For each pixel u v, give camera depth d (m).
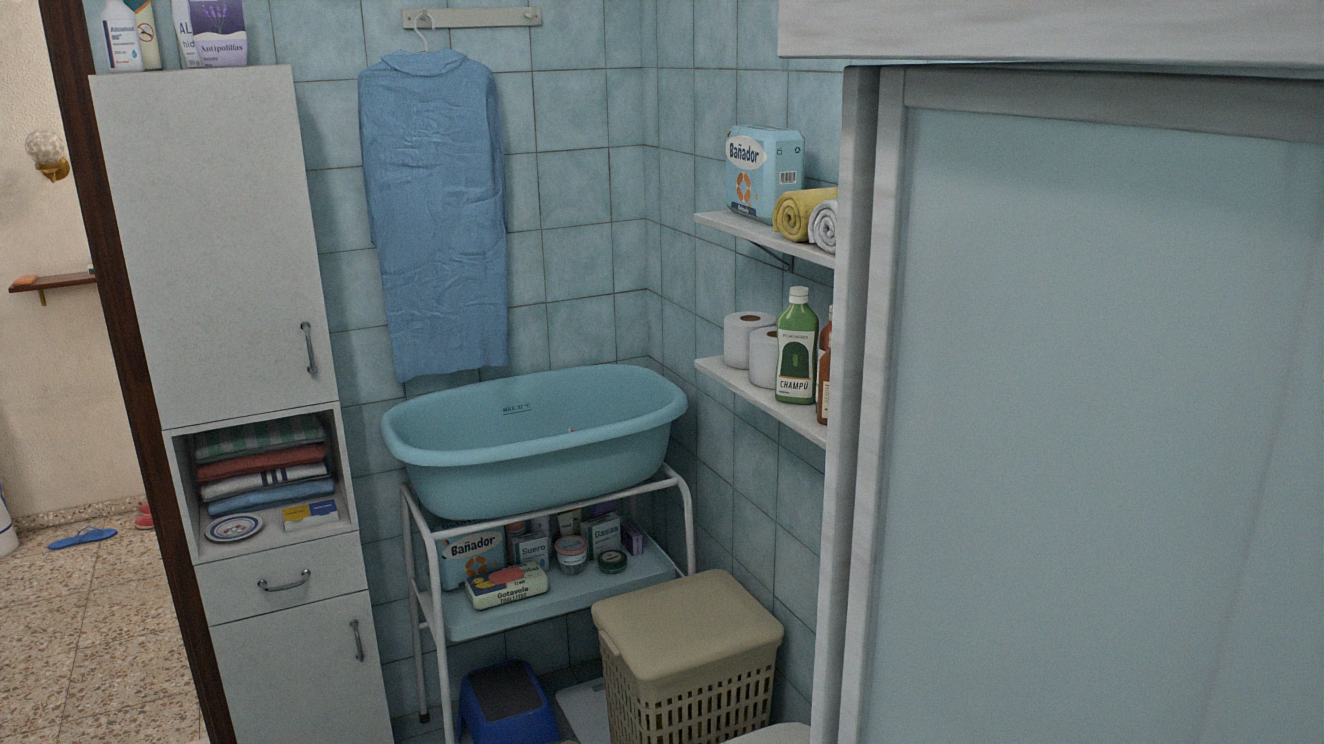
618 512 2.752
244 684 2.057
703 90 2.072
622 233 2.476
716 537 2.406
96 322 3.622
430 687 2.661
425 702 2.605
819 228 1.446
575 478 2.146
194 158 1.690
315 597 2.066
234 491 2.089
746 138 1.672
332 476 2.292
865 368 0.415
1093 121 0.283
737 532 2.287
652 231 2.458
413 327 2.260
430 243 2.204
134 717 2.649
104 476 3.813
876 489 0.424
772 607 2.180
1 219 3.369
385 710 2.236
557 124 2.307
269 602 2.023
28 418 3.617
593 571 2.457
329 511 2.055
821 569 0.475
